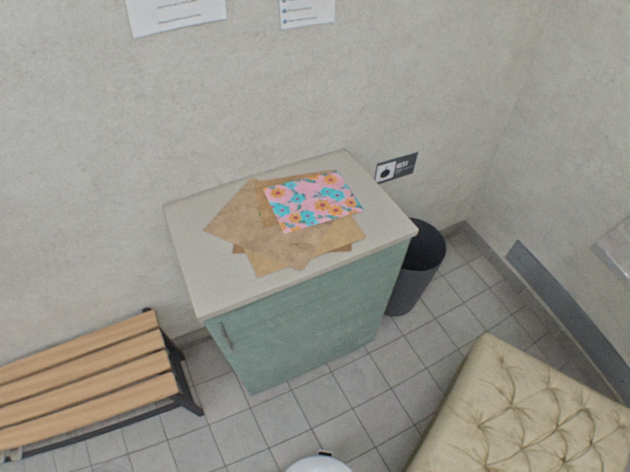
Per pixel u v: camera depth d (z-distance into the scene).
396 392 1.516
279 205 0.979
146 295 1.240
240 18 0.700
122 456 1.261
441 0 0.876
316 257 0.878
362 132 1.155
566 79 1.148
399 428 1.412
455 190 1.749
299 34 0.796
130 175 0.863
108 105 0.699
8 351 1.058
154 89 0.731
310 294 0.954
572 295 1.496
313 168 1.092
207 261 0.860
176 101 0.781
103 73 0.641
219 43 0.724
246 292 0.809
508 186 1.663
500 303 1.817
